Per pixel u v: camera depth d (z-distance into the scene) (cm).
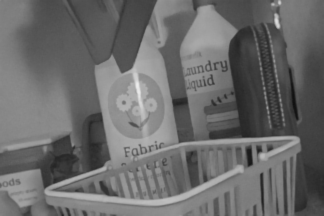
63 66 80.2
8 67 80.8
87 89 80.3
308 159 56.0
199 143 38.8
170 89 79.5
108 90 43.0
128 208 21.5
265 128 35.0
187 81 57.5
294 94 37.8
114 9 27.4
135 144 42.6
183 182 45.5
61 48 80.0
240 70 36.3
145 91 42.4
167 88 45.0
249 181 25.5
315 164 53.2
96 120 74.1
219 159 55.5
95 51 27.8
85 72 80.1
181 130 78.2
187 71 56.9
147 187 36.0
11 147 55.3
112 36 27.5
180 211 20.1
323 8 41.3
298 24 50.1
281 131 34.5
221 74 54.1
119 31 34.3
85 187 31.5
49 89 80.7
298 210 36.3
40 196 56.1
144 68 42.4
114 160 44.6
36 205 49.6
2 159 55.5
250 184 25.6
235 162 35.7
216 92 54.4
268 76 34.5
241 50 35.3
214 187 22.2
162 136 43.3
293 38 53.1
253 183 25.9
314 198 40.6
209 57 54.1
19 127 81.6
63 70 80.3
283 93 34.6
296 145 30.0
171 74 79.3
